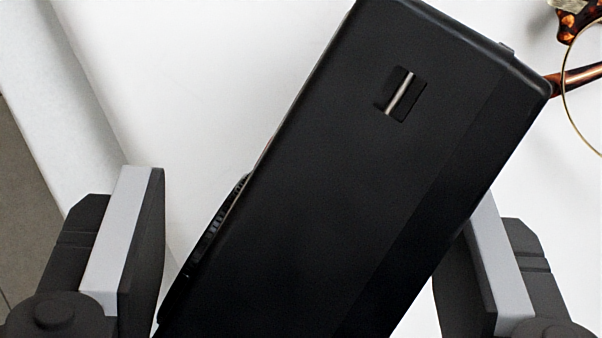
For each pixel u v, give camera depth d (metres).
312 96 0.128
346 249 0.131
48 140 0.280
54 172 0.282
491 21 0.240
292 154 0.130
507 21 0.240
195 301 0.136
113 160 0.279
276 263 0.133
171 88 0.254
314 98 0.128
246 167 0.256
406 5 0.124
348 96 0.127
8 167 1.170
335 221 0.131
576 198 0.246
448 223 0.129
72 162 0.280
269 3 0.247
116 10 0.252
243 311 0.135
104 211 0.145
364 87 0.127
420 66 0.125
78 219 0.142
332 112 0.128
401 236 0.131
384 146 0.128
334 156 0.129
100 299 0.121
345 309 0.133
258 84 0.251
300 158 0.130
